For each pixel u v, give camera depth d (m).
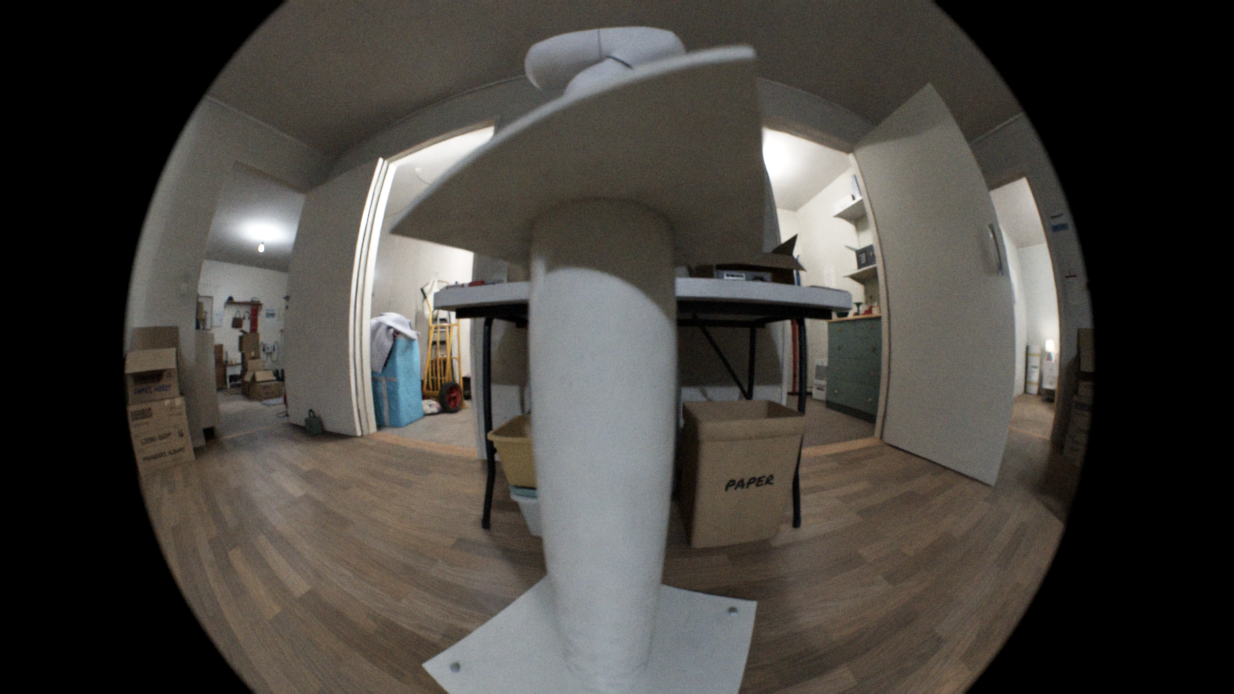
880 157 0.867
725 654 0.303
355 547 0.485
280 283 3.185
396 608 0.346
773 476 0.647
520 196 0.199
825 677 0.165
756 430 0.636
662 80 0.085
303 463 0.825
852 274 1.894
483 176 0.162
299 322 1.257
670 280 0.250
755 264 0.819
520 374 1.312
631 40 0.211
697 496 0.673
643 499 0.236
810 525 0.674
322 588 0.279
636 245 0.220
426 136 1.284
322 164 1.232
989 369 0.418
